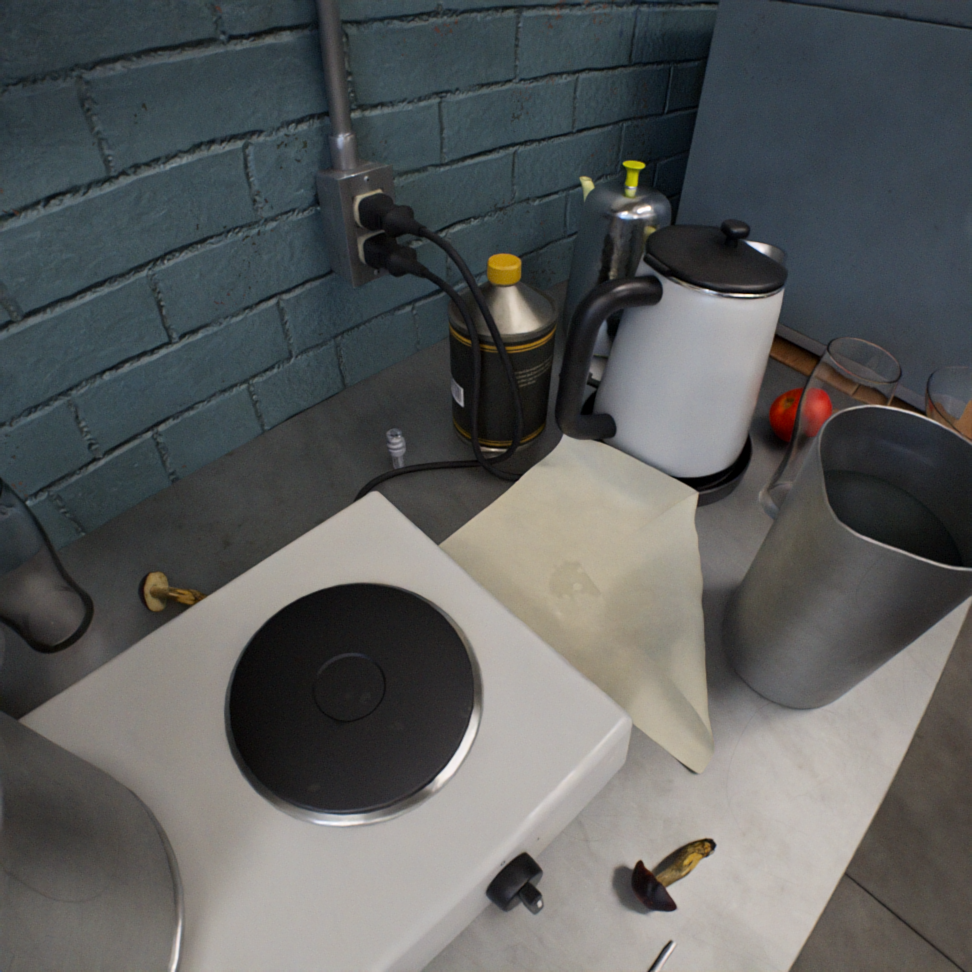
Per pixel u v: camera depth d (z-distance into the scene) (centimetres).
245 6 36.4
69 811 19.4
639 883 30.2
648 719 39.9
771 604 35.2
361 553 41.2
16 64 29.4
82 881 18.2
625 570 48.9
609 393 52.9
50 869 16.8
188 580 47.8
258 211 46.9
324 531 42.5
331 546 41.6
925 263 54.8
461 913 27.7
